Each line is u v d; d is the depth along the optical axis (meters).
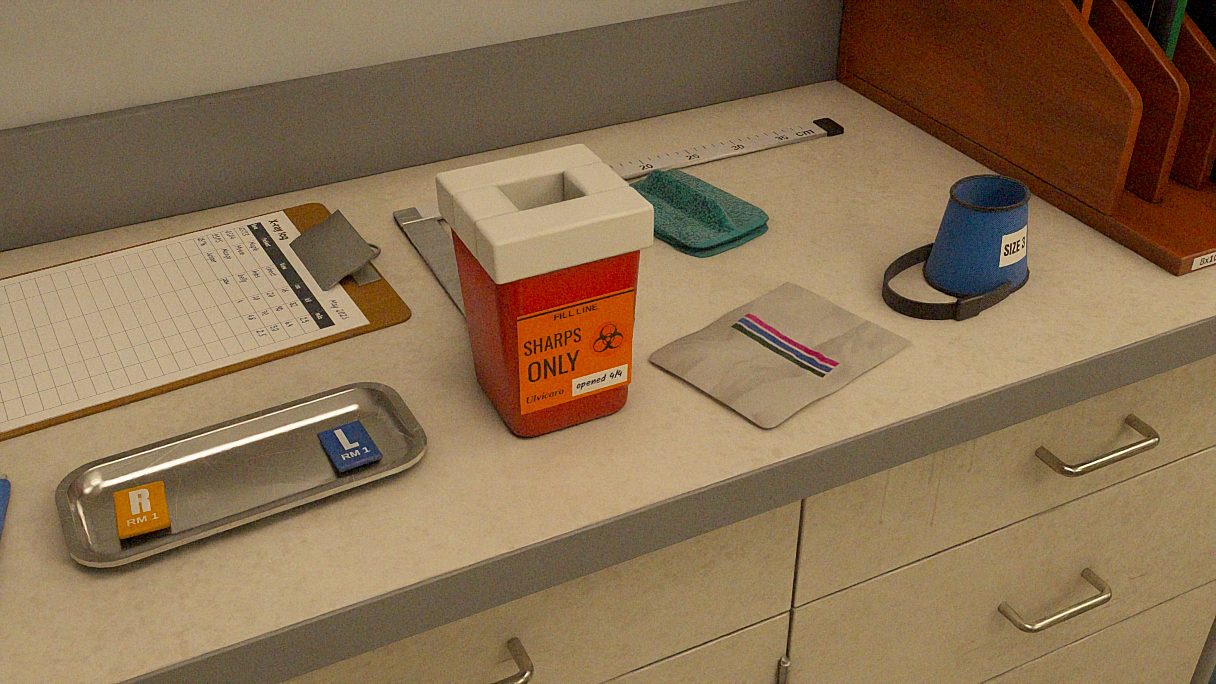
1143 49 1.005
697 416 0.823
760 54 1.266
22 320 0.928
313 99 1.078
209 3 1.019
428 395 0.847
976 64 1.115
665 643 0.879
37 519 0.745
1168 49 1.017
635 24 1.187
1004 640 1.097
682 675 0.908
